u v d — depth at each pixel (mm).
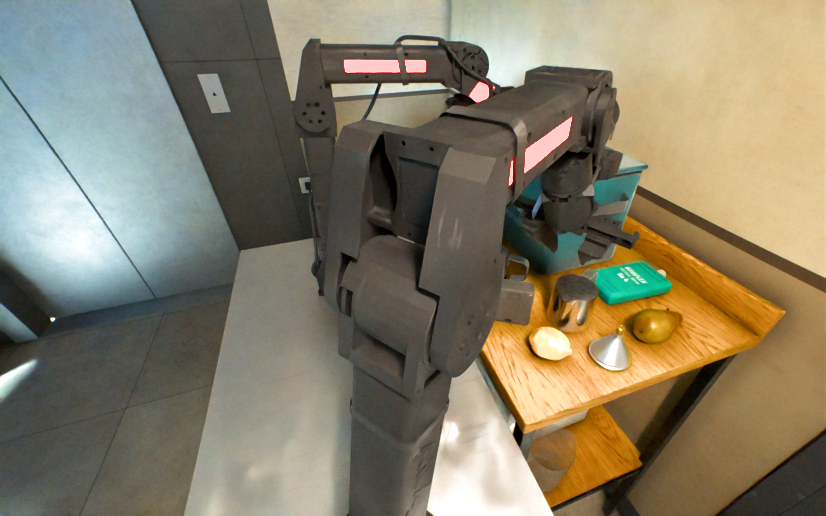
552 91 259
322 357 618
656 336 589
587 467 953
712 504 849
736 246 676
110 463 1335
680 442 896
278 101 1603
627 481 1036
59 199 1644
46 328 1886
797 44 544
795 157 570
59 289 1860
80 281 1871
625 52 815
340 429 513
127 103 1530
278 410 538
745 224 654
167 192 1769
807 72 540
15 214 1625
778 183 596
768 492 711
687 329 654
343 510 431
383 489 240
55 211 1665
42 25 1339
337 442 498
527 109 217
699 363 610
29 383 1620
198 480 460
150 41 1356
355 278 188
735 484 783
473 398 554
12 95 1416
